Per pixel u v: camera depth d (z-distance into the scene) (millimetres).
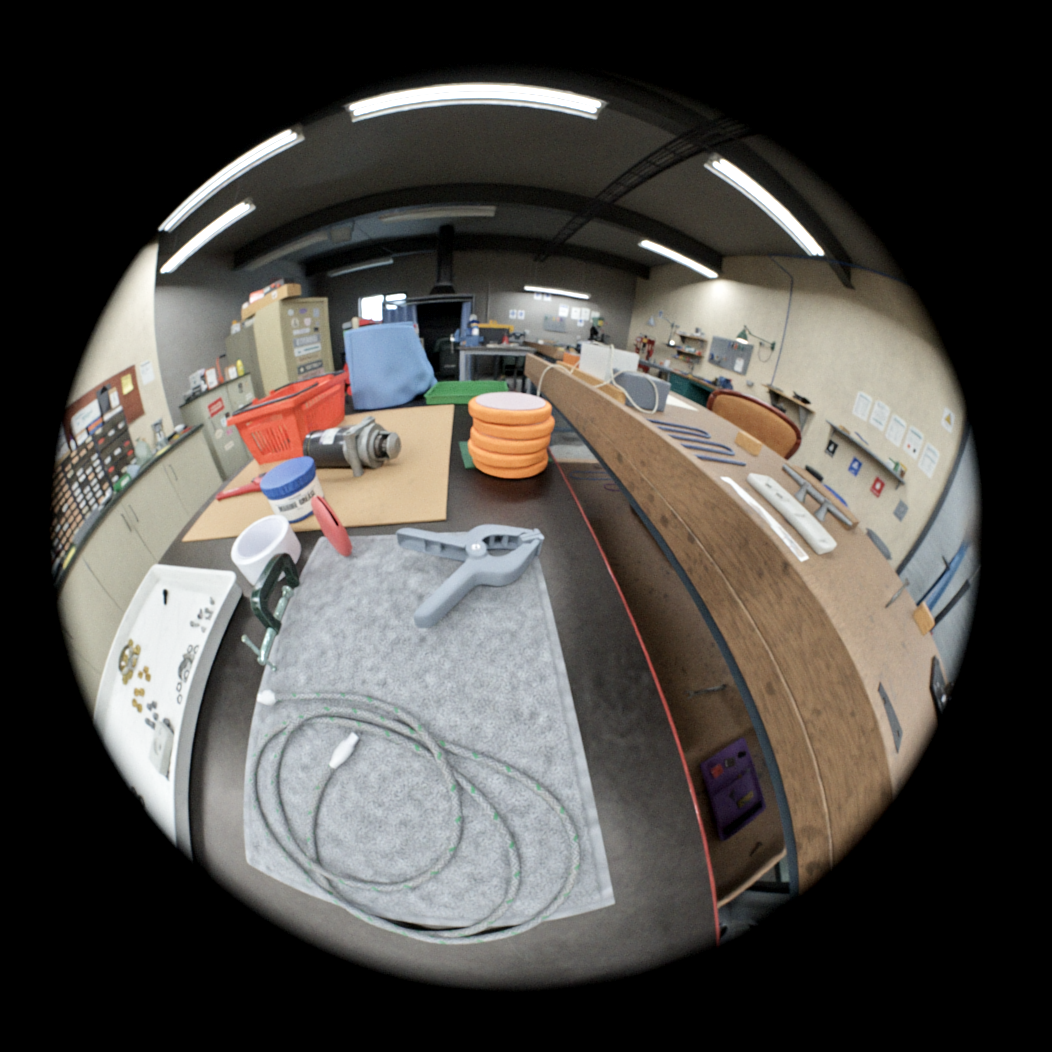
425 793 132
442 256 3262
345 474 466
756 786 261
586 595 298
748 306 2187
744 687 172
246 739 116
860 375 935
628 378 579
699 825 97
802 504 335
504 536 324
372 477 460
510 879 78
